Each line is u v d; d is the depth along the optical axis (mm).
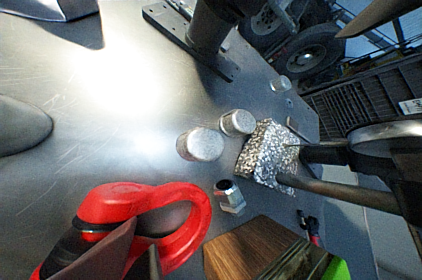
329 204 345
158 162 120
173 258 85
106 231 61
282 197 205
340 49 1828
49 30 103
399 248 562
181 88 159
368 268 242
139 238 88
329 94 1554
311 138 347
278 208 193
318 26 1863
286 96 336
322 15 1934
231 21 143
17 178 75
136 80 131
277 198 198
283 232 133
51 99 93
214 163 153
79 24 117
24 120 69
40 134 80
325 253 105
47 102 91
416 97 1077
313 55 2163
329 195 103
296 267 94
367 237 266
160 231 105
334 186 102
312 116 406
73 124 95
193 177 134
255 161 145
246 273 90
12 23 93
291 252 107
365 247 259
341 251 279
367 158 178
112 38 130
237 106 210
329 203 347
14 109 65
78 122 97
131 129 115
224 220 139
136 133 117
